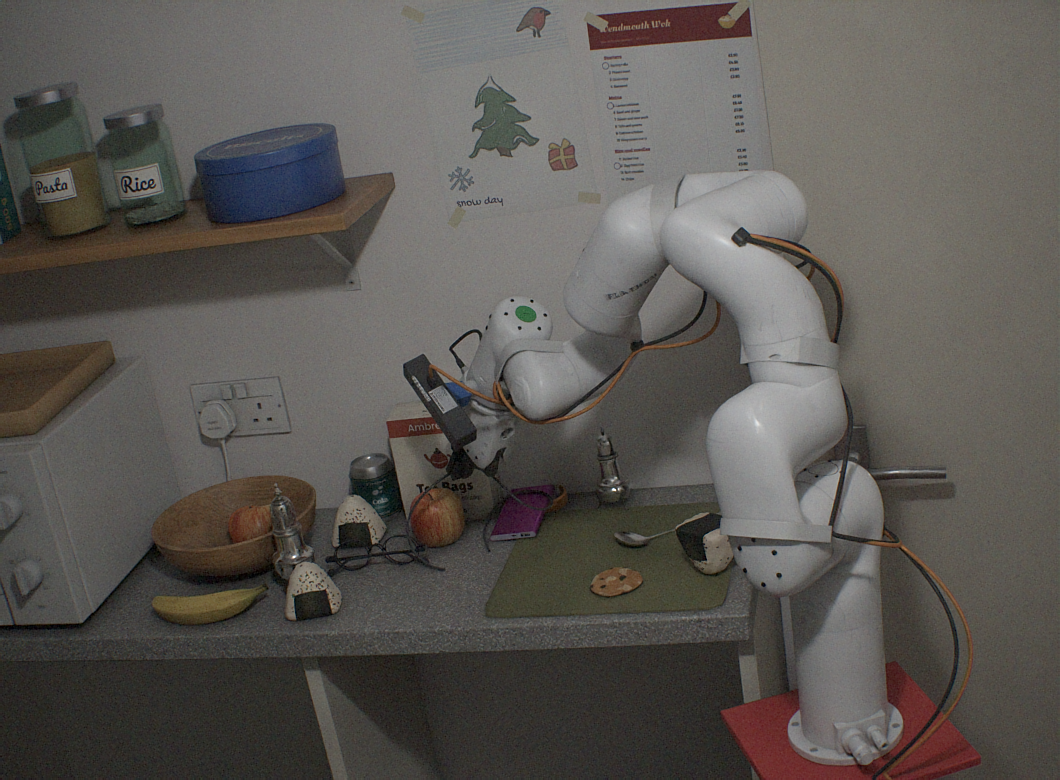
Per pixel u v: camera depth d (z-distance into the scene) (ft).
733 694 7.353
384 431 7.180
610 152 6.445
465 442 5.850
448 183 6.643
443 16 6.359
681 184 5.141
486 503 6.938
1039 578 6.213
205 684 7.989
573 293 5.284
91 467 6.661
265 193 6.125
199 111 6.745
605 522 6.695
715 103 6.273
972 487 6.130
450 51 6.412
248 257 6.975
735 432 4.573
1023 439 5.999
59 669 8.170
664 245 4.733
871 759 4.925
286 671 7.842
